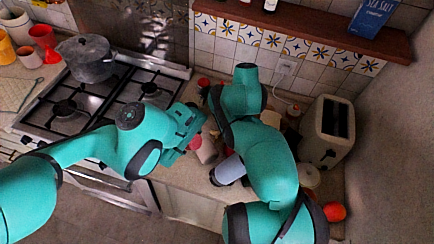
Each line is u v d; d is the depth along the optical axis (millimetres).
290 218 465
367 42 781
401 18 817
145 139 533
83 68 1057
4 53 1140
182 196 1162
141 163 532
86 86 1178
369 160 875
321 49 988
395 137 769
